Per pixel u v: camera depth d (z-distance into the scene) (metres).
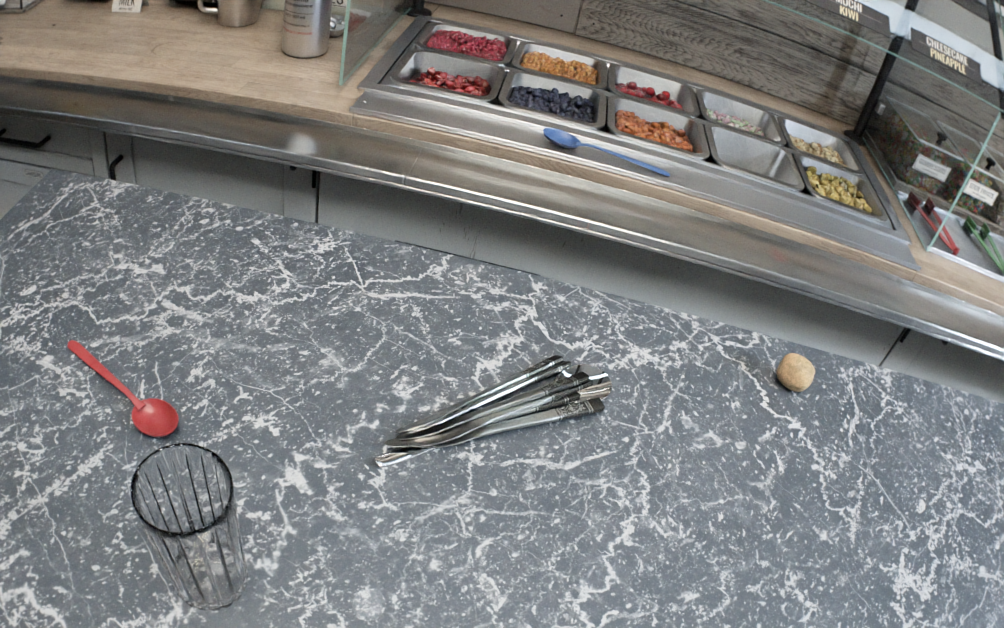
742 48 1.368
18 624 0.466
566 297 0.907
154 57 1.062
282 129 0.989
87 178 0.920
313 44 1.103
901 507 0.741
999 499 0.774
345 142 0.988
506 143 0.997
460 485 0.676
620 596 0.614
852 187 1.168
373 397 0.735
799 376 0.827
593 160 1.010
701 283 1.099
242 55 1.101
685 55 1.407
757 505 0.715
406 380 0.760
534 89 1.189
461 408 0.746
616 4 1.360
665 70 1.374
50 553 0.525
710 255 0.921
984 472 0.808
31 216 0.839
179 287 0.796
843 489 0.749
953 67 0.798
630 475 0.719
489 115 1.048
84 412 0.642
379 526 0.627
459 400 0.753
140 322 0.745
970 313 1.004
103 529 0.558
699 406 0.808
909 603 0.639
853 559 0.677
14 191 1.202
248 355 0.743
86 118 0.919
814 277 0.964
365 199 1.097
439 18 1.350
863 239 1.023
